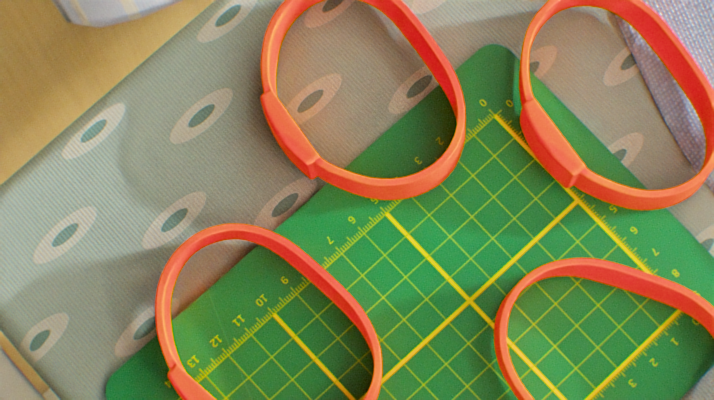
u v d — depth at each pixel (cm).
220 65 52.8
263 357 50.1
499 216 51.2
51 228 51.4
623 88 52.6
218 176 51.8
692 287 50.6
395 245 51.0
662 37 51.5
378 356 48.4
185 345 50.2
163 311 48.8
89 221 51.5
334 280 49.0
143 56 92.7
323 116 52.3
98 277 51.0
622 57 52.8
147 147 52.1
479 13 53.2
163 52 53.1
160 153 52.0
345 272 50.8
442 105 52.1
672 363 50.0
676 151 52.0
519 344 50.2
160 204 51.6
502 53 52.6
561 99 52.5
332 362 50.0
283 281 50.7
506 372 48.5
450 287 50.6
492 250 50.9
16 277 51.0
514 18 53.2
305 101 52.5
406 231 51.1
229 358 50.1
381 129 52.2
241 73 52.7
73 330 50.6
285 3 51.6
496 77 52.4
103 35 85.7
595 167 51.6
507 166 51.6
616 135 52.2
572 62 52.8
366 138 52.2
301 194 51.7
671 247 50.9
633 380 49.9
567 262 49.1
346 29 53.1
